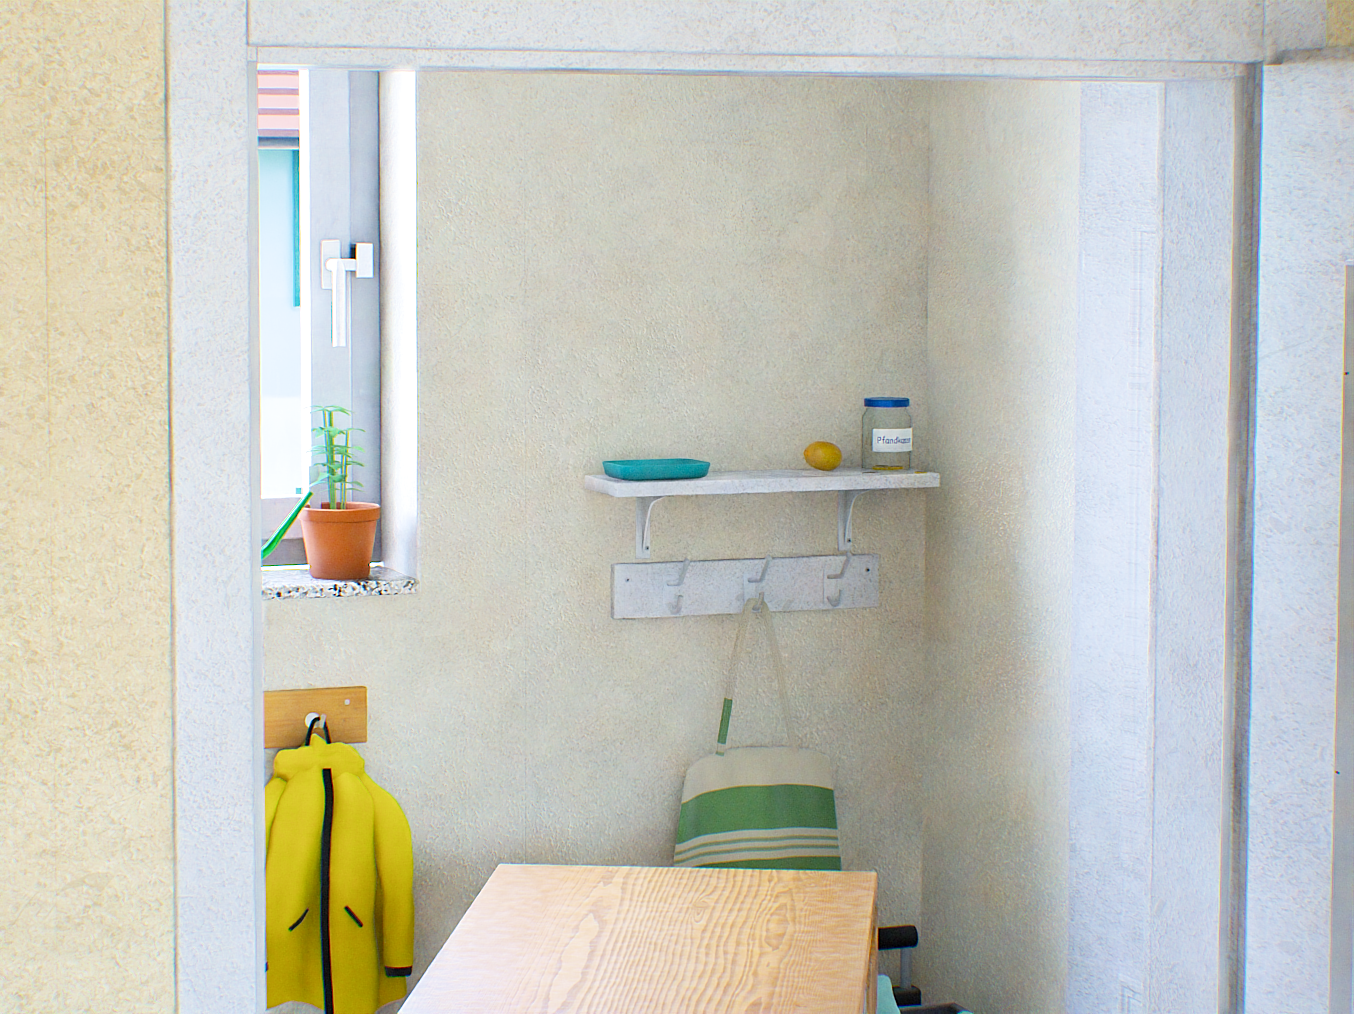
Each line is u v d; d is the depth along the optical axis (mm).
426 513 4762
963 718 4935
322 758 4657
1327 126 2599
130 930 2466
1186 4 2692
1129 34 2677
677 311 4868
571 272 4805
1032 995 4750
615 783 4901
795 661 4984
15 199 2387
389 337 4861
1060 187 4592
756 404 4925
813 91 4911
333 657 4733
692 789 4883
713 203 4872
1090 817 4514
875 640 5027
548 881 4318
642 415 4863
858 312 4968
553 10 2506
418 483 4753
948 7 2619
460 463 4773
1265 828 2722
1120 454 4403
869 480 4846
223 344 2441
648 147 4829
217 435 2446
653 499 4828
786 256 4920
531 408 4803
